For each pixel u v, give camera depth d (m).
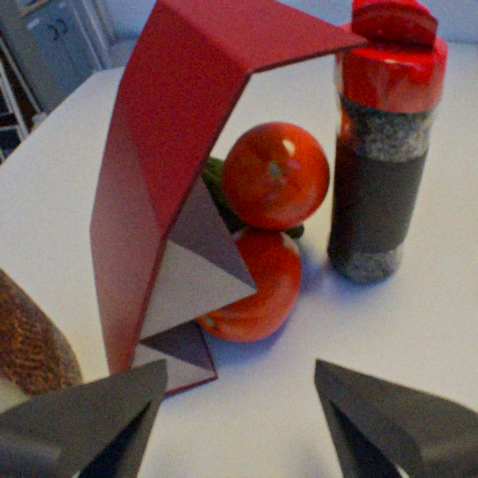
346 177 0.174
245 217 0.188
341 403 0.108
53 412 0.078
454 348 0.178
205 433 0.185
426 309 0.198
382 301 0.209
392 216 0.177
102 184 0.251
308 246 0.247
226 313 0.180
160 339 0.222
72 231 0.319
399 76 0.125
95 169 0.374
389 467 0.095
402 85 0.127
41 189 0.381
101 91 0.512
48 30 2.163
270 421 0.182
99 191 0.260
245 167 0.177
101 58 0.565
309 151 0.175
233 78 0.108
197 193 0.220
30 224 0.345
